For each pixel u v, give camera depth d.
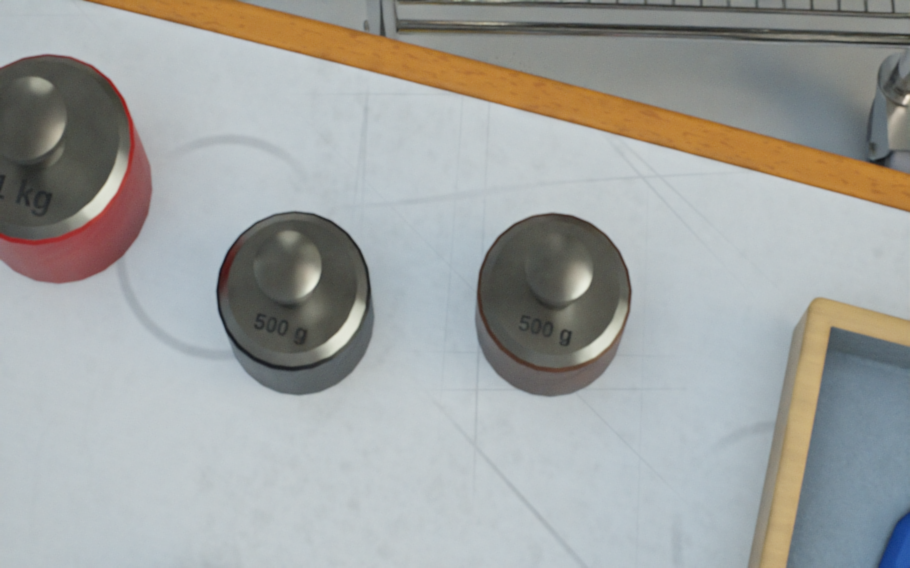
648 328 0.588
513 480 0.573
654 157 0.605
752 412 0.581
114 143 0.557
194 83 0.610
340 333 0.551
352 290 0.554
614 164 0.604
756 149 0.606
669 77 1.593
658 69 1.595
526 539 0.568
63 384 0.579
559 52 1.597
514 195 0.600
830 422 0.573
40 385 0.579
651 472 0.574
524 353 0.551
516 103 0.610
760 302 0.591
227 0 0.619
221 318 0.555
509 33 1.401
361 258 0.560
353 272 0.556
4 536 0.565
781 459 0.546
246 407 0.578
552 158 0.604
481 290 0.558
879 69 1.481
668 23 1.608
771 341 0.587
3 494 0.569
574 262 0.535
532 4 1.399
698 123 0.609
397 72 0.612
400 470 0.573
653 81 1.591
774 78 1.594
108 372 0.581
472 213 0.598
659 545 0.568
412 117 0.607
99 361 0.582
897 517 0.564
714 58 1.599
